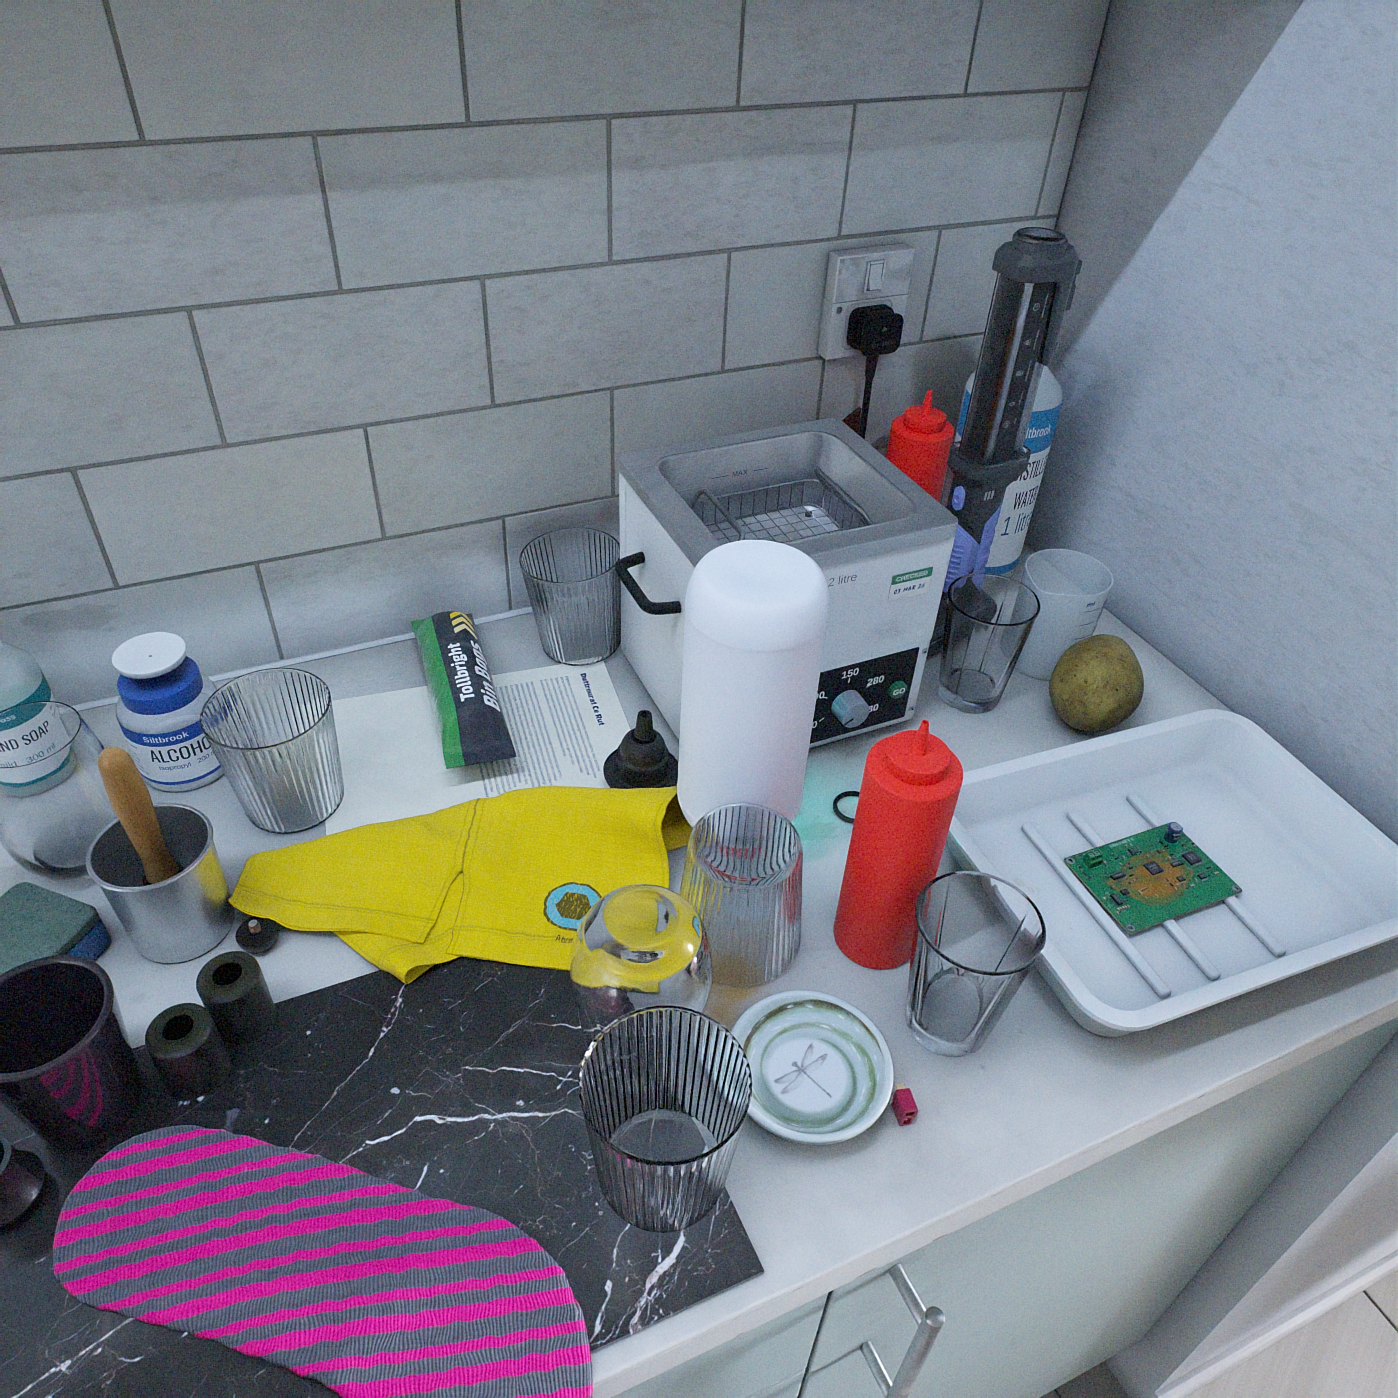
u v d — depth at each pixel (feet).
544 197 2.490
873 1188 1.903
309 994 2.150
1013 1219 2.309
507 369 2.710
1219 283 2.689
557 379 2.782
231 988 1.984
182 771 2.532
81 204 2.132
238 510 2.646
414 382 2.631
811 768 2.724
